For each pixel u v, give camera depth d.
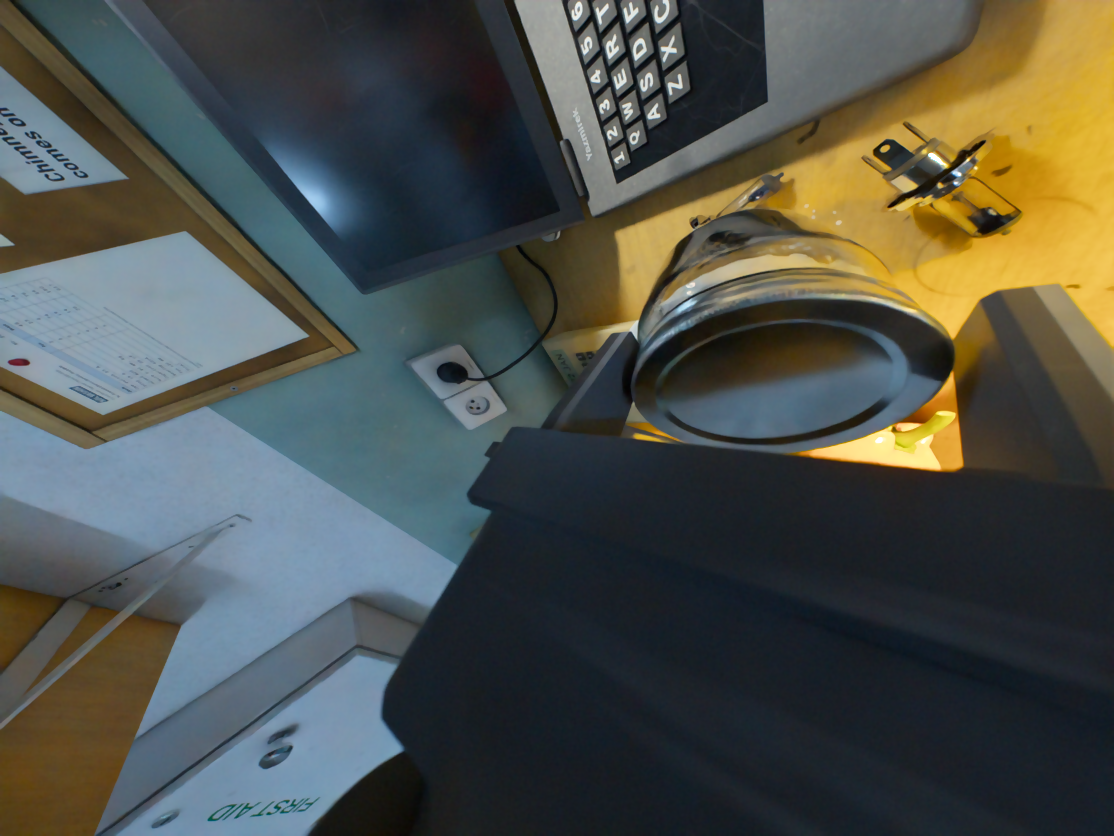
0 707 0.265
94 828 0.255
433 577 0.655
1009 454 0.050
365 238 0.261
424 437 0.544
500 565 0.055
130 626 0.385
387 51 0.218
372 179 0.246
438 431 0.555
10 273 0.270
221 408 0.384
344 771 0.521
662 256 0.318
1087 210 0.152
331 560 0.521
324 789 0.509
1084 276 0.166
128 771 0.410
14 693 0.276
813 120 0.181
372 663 0.482
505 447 0.072
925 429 0.237
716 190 0.247
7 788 0.240
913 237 0.196
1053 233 0.163
